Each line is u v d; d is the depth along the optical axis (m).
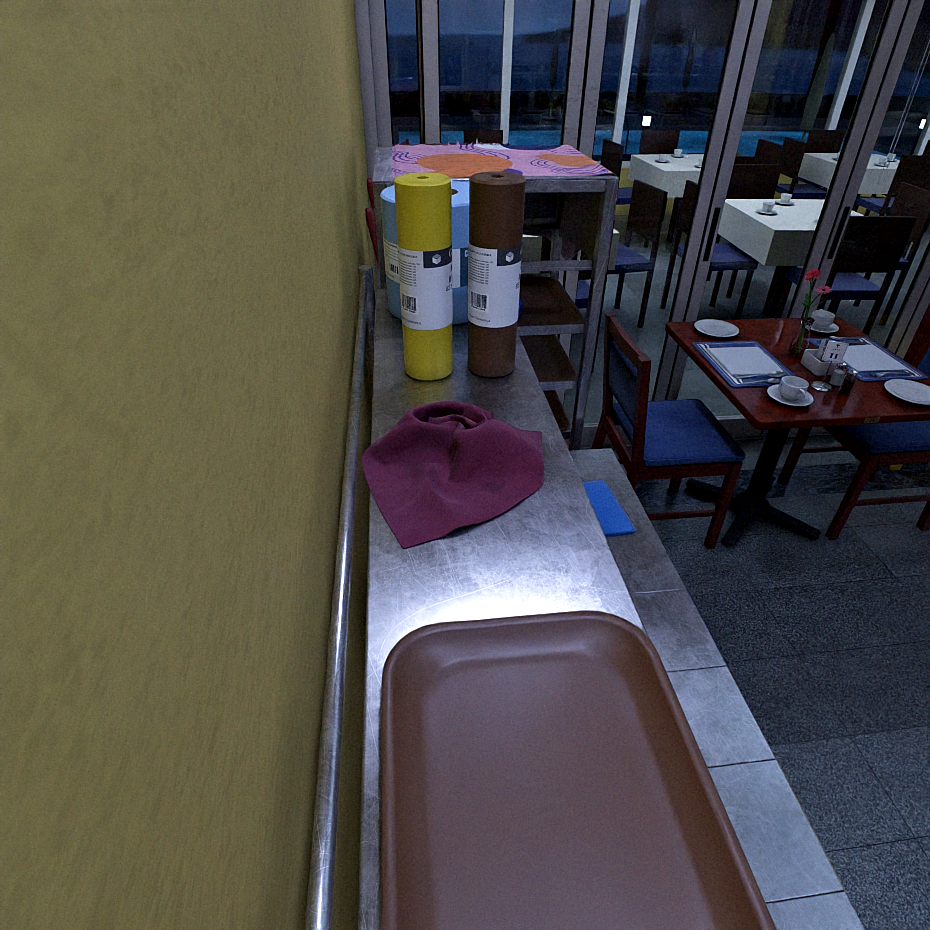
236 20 0.375
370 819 0.393
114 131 0.201
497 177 0.763
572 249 1.718
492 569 0.576
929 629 2.156
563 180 1.181
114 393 0.192
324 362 0.709
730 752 0.869
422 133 2.192
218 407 0.299
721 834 0.369
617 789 0.405
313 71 0.755
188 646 0.241
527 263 1.296
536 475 0.682
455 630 0.495
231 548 0.307
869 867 1.532
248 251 0.377
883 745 1.801
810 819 1.630
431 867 0.366
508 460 0.685
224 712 0.280
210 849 0.249
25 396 0.146
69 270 0.169
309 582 0.524
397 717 0.434
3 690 0.132
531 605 0.541
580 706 0.455
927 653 2.071
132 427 0.204
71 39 0.175
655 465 2.189
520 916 0.346
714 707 0.928
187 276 0.265
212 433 0.288
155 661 0.210
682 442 2.263
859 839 1.587
